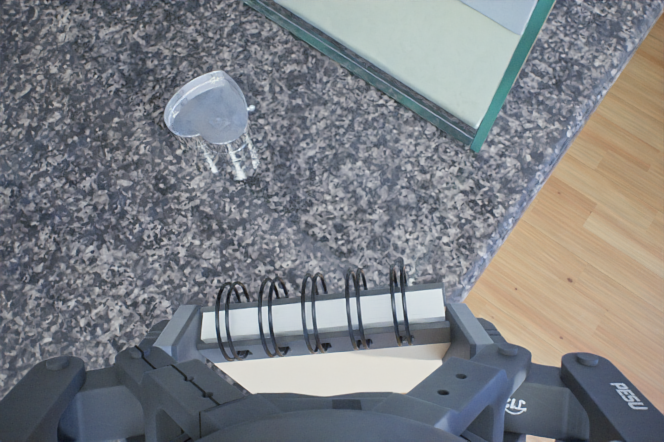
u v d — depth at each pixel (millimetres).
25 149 348
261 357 193
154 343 163
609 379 140
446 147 344
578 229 1283
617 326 1217
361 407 128
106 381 150
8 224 333
